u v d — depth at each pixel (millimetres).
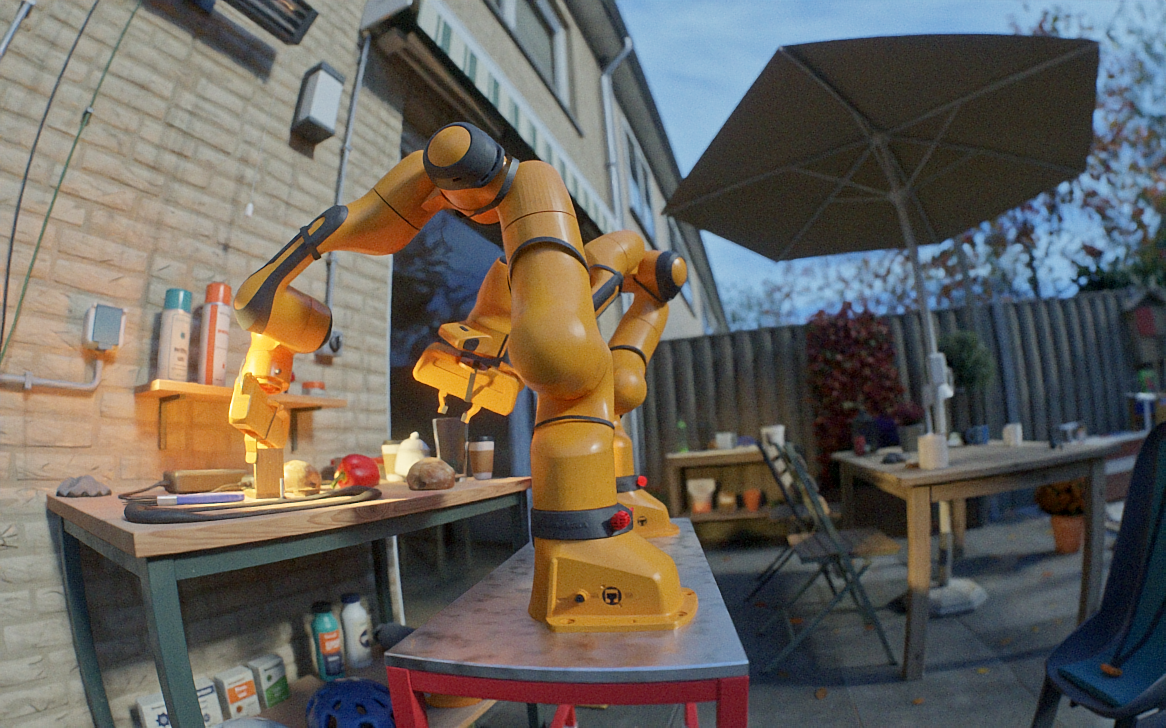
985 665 1181
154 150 775
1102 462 1085
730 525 4043
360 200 701
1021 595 1601
